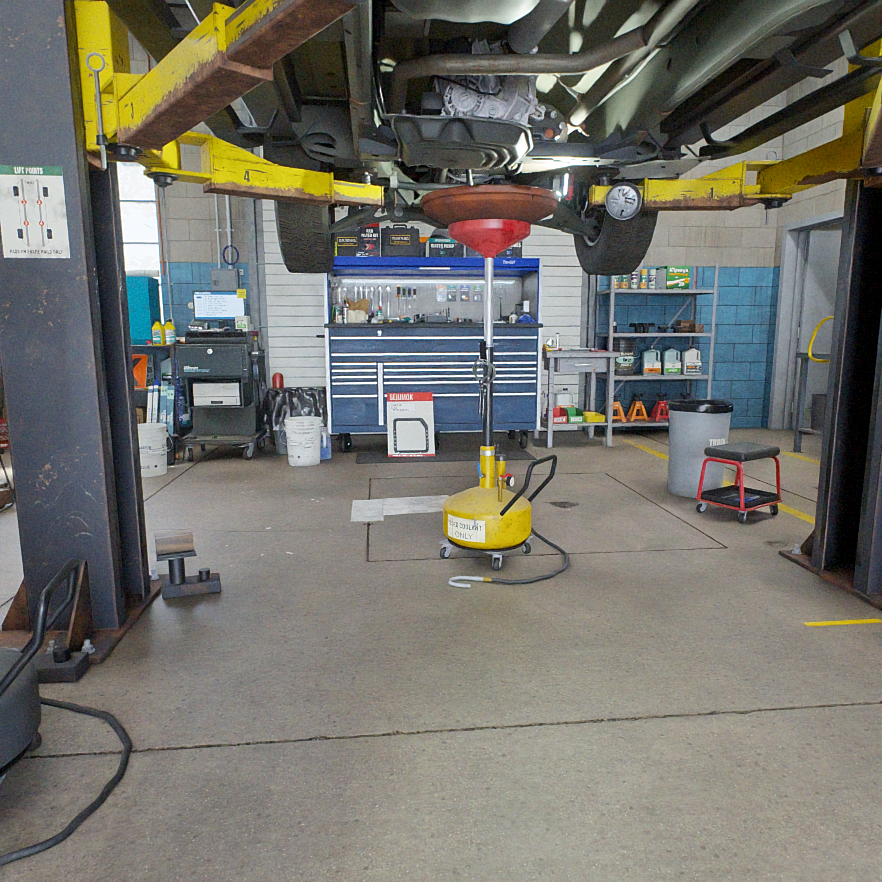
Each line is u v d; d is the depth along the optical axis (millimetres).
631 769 1610
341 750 1686
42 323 2144
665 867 1315
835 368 2775
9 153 2054
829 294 6959
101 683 2011
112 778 1556
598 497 4262
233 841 1385
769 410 7183
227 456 5708
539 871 1306
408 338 5675
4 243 2092
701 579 2846
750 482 4677
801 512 3896
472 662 2134
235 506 4061
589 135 2897
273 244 6461
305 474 4975
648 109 2379
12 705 1465
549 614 2496
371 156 2586
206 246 6453
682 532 3514
